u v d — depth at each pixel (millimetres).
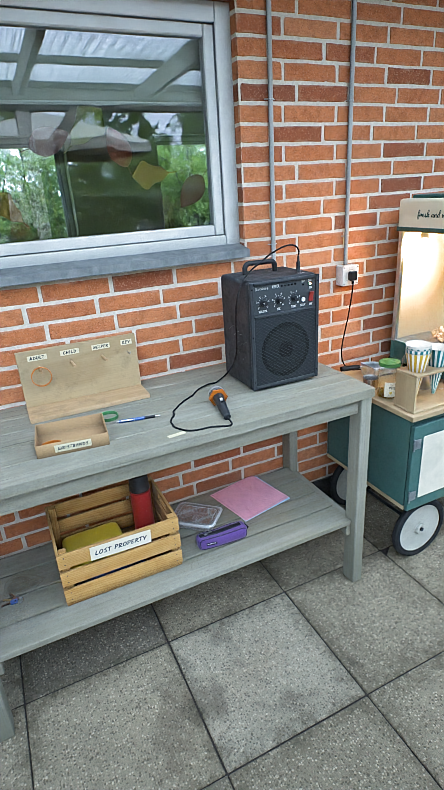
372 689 1593
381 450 2001
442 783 1334
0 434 1523
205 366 2005
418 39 1947
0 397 1693
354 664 1678
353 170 2010
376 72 1915
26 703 1619
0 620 1558
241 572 2110
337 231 2075
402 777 1353
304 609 1907
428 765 1377
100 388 1749
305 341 1736
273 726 1501
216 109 1751
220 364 2016
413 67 1981
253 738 1471
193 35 1644
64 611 1577
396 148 2066
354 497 1871
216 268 1887
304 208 1969
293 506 2025
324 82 1838
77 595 1586
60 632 1502
